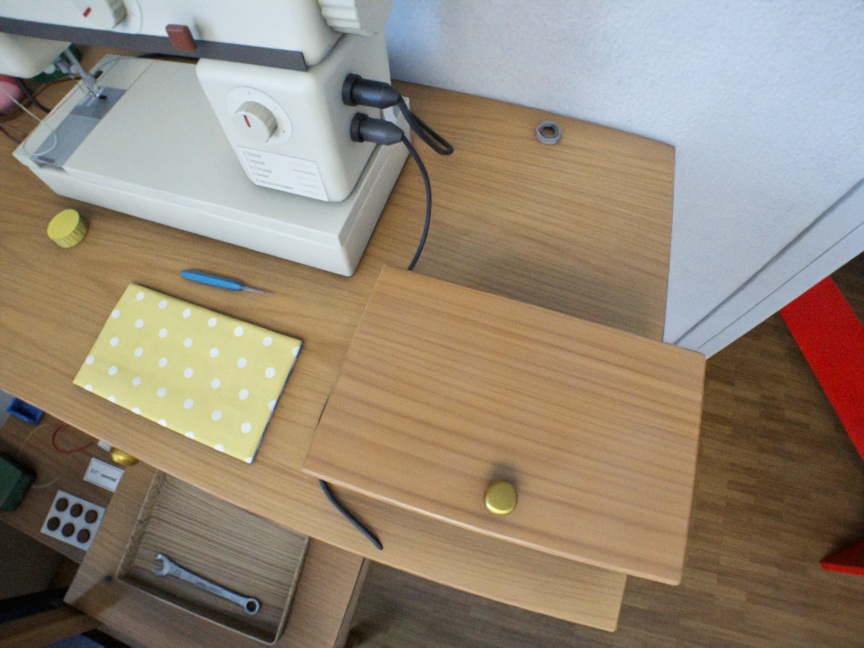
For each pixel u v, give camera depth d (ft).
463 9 1.478
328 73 0.885
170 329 1.303
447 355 0.899
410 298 0.953
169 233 1.476
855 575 3.046
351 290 1.376
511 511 0.729
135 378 1.234
